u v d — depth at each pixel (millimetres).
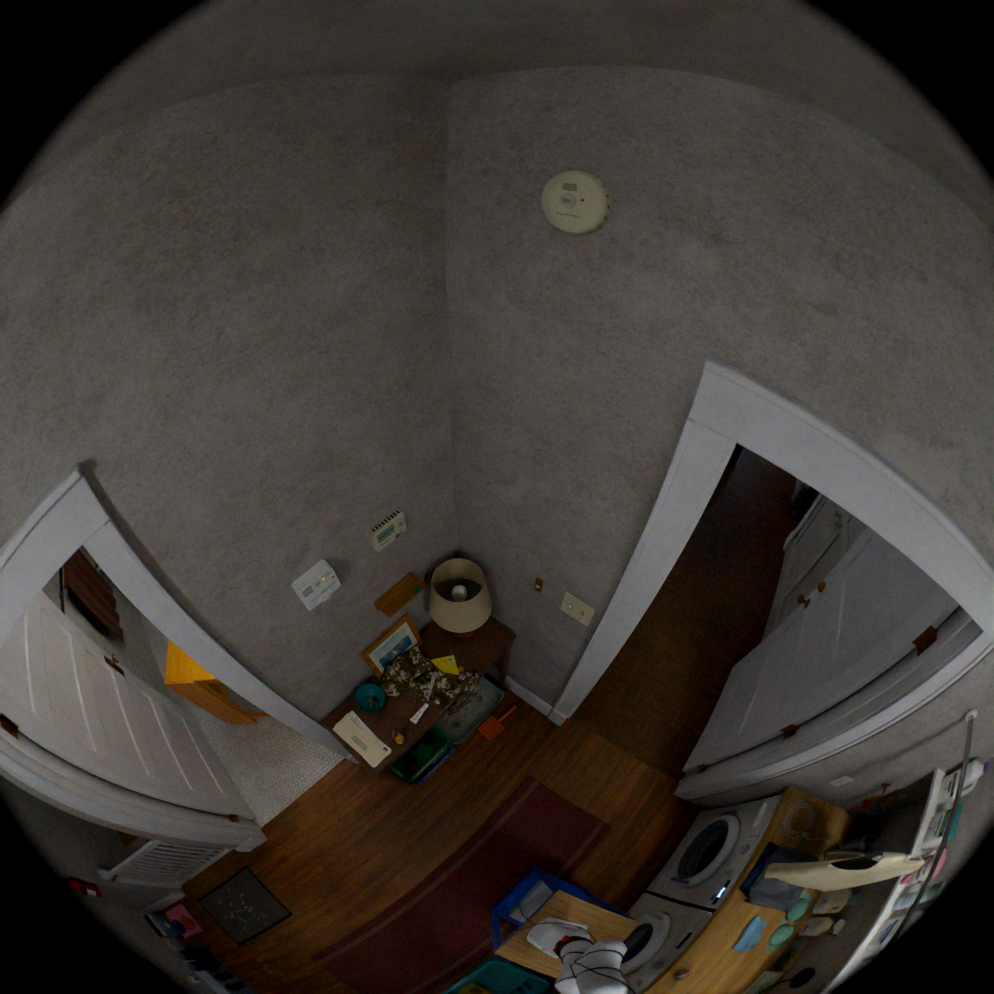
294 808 1551
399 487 1156
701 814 1563
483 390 1033
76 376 301
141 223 271
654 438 784
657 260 564
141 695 1267
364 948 918
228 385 586
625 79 342
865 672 766
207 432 590
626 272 615
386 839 1523
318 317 676
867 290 336
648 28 162
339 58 256
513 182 618
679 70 274
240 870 1107
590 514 1033
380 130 493
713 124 328
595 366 780
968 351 220
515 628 1722
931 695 441
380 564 1255
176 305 418
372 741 1317
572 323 754
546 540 1218
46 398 255
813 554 2236
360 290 718
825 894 484
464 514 1449
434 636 1682
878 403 416
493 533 1393
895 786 574
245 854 1213
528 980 813
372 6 116
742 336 545
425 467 1212
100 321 302
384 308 794
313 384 752
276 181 425
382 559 1252
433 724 1491
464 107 533
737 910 630
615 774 1866
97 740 616
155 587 570
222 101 218
